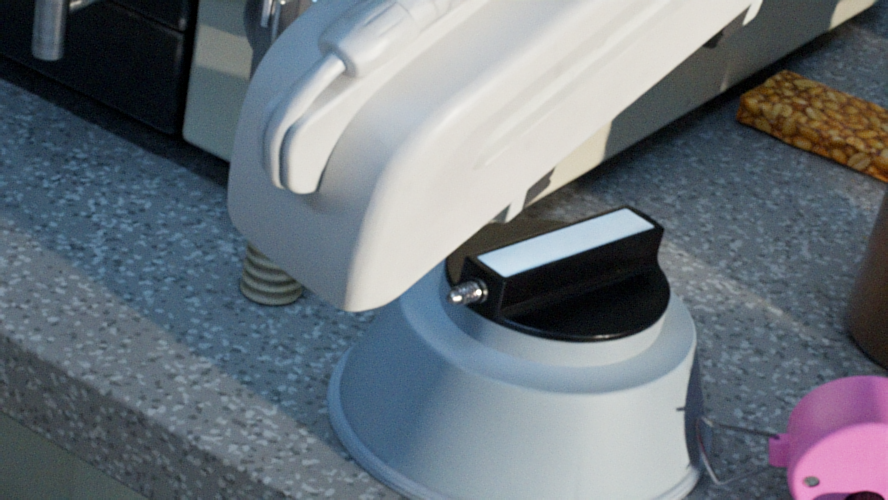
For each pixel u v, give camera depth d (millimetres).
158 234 722
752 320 730
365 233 363
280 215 379
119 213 730
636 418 611
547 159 407
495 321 603
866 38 949
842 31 952
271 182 354
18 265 693
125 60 749
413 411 615
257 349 672
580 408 602
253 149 369
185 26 725
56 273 692
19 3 768
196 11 725
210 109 735
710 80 829
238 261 715
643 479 621
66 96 795
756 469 626
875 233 708
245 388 653
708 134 844
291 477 619
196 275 704
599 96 401
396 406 619
